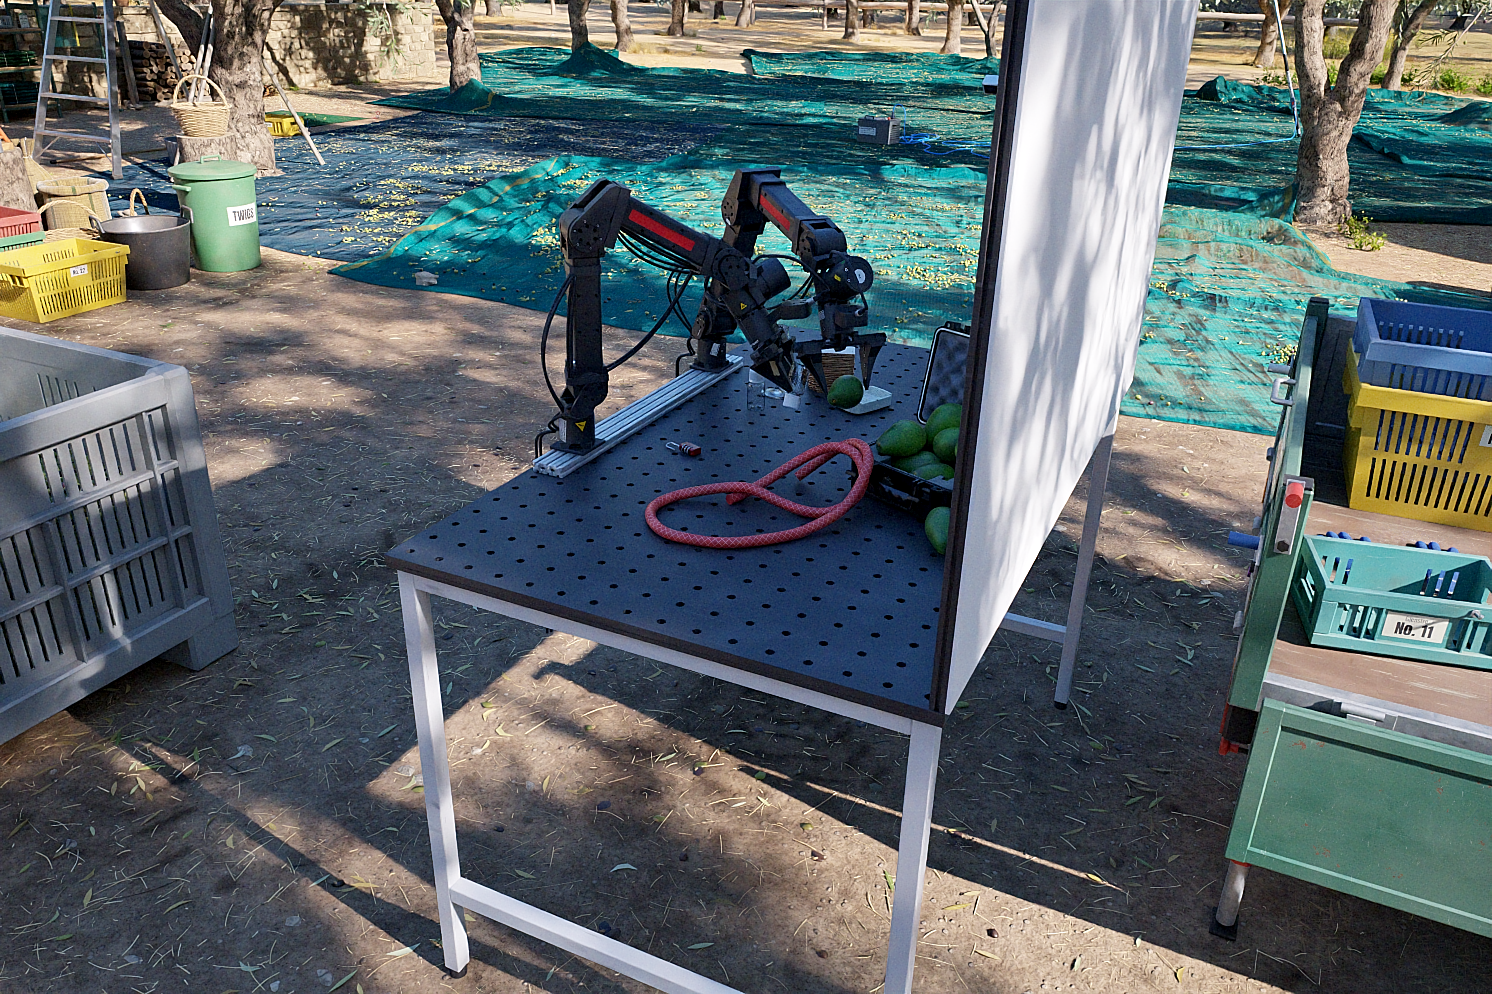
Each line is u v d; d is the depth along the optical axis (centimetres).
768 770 253.5
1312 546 197.0
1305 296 655.7
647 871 224.1
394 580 326.4
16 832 229.1
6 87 1161.0
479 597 160.0
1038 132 111.3
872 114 1452.4
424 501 375.0
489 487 386.6
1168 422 462.2
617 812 239.6
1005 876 225.6
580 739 261.8
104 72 1298.4
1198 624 316.7
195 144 747.1
